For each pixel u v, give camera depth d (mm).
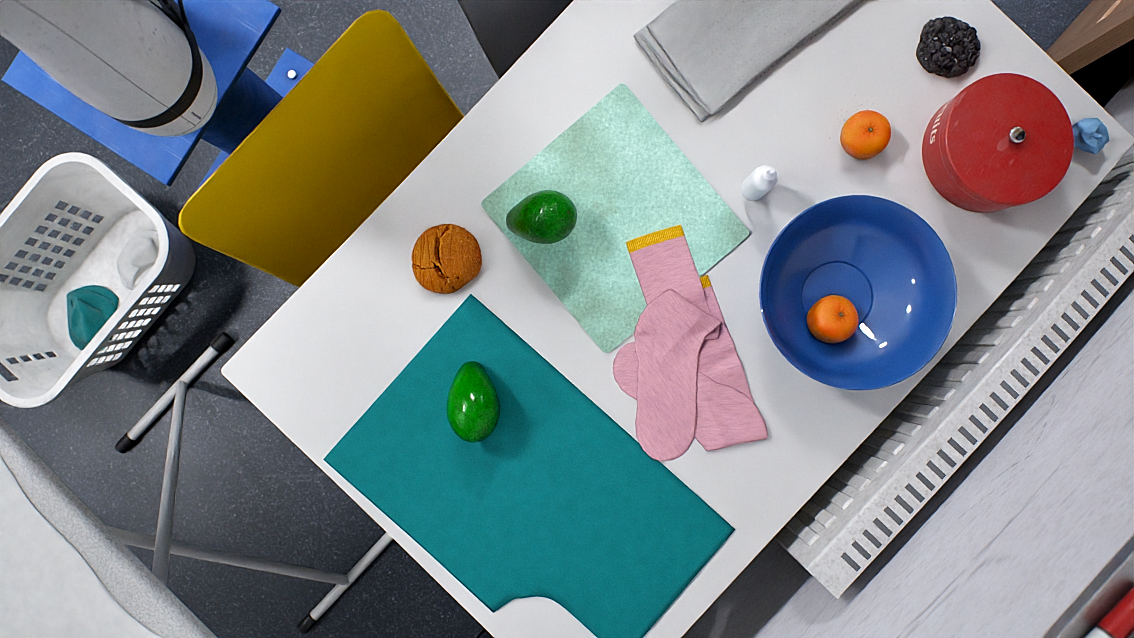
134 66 729
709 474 1010
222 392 1750
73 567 863
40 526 865
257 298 1757
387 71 1039
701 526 1004
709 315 1001
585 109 1028
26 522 865
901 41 1027
